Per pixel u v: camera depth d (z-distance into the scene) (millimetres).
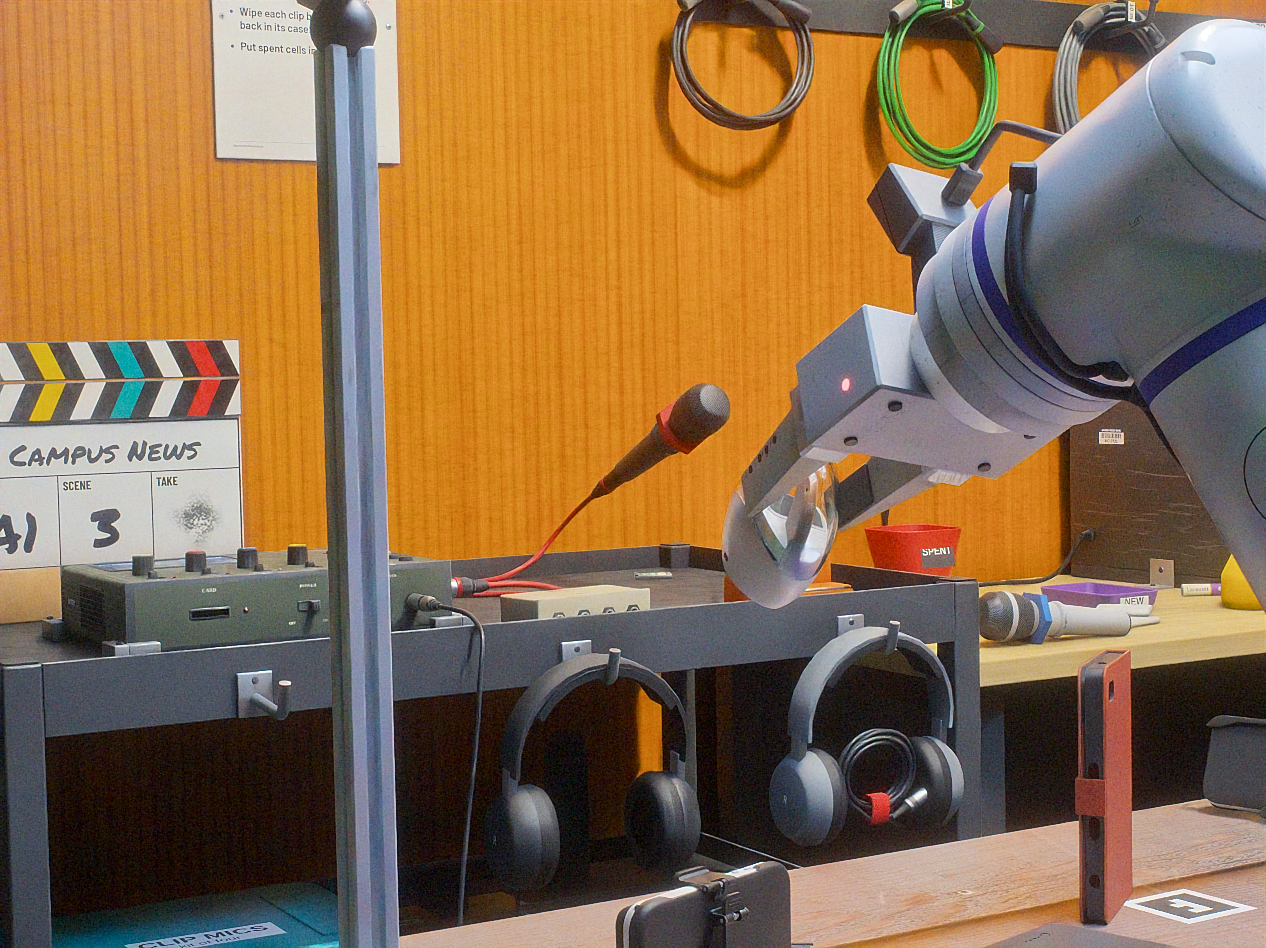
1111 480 2694
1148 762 2791
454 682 1687
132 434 2051
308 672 1624
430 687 1677
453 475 2361
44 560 2013
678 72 2435
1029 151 2760
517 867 1665
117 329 2165
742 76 2533
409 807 2350
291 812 2280
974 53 2708
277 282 2249
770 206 2560
